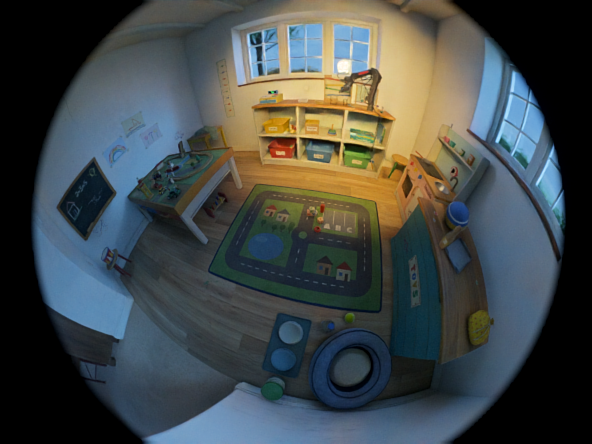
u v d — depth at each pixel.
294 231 1.226
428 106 0.966
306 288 0.944
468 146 0.538
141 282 0.884
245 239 1.190
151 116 0.967
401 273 0.850
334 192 1.506
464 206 0.473
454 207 0.516
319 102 1.166
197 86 1.340
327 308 0.859
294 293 0.925
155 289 0.871
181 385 0.418
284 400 0.439
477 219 0.527
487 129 0.373
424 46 0.438
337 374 0.536
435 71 0.597
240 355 0.663
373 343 0.589
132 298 0.747
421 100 0.990
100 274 0.501
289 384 0.554
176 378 0.445
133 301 0.744
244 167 1.878
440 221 0.629
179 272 0.995
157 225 1.321
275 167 1.827
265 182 1.642
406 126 1.323
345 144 1.696
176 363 0.529
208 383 0.493
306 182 1.615
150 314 0.722
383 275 0.963
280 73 1.357
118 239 0.898
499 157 0.267
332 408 0.383
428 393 0.273
